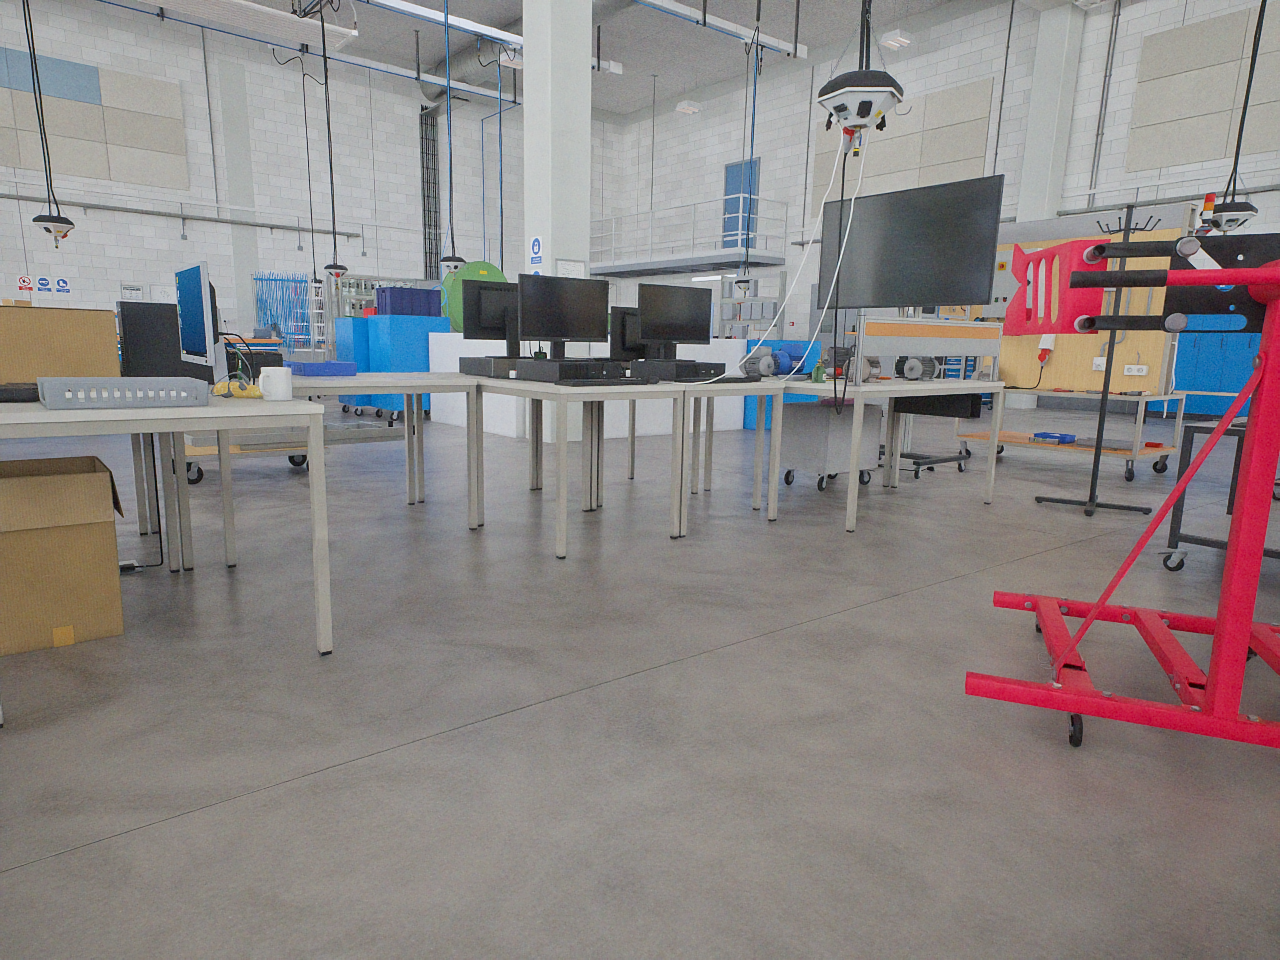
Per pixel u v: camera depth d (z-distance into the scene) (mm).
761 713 2105
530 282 3759
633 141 20772
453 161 18335
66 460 2731
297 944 1292
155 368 2919
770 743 1949
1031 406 13259
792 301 17184
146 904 1381
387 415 9837
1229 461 7190
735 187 18123
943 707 2169
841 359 5366
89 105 14202
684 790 1738
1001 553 3812
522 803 1678
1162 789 1804
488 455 6652
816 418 5244
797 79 16595
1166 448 6272
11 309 2570
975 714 2134
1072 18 12170
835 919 1366
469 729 1988
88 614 2510
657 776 1791
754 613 2882
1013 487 5633
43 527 2409
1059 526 4423
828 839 1581
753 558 3621
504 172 19142
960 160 14054
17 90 13619
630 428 5571
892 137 14995
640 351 4880
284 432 5783
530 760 1847
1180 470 3510
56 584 2449
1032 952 1311
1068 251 2074
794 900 1409
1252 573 1803
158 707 2087
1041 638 2707
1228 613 1831
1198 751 1980
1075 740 1946
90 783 1741
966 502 5050
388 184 17513
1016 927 1364
